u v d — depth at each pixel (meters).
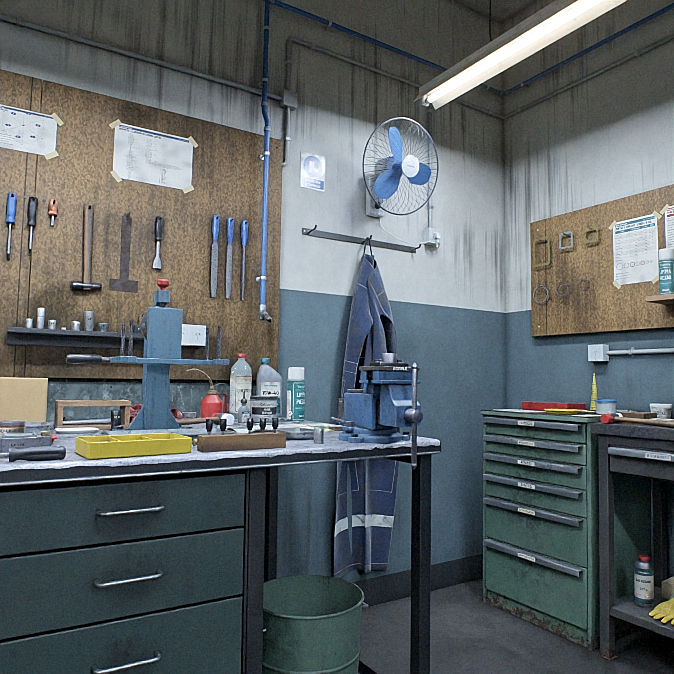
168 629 1.147
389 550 2.655
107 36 2.116
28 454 1.026
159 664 1.134
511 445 2.574
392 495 2.665
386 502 2.668
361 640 2.267
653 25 2.544
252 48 2.443
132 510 1.092
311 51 2.603
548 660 2.109
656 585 2.352
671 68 2.467
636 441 2.073
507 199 3.244
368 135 2.757
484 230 3.157
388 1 2.874
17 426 1.329
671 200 2.407
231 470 1.339
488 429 2.697
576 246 2.798
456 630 2.367
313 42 2.614
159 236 2.125
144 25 2.194
